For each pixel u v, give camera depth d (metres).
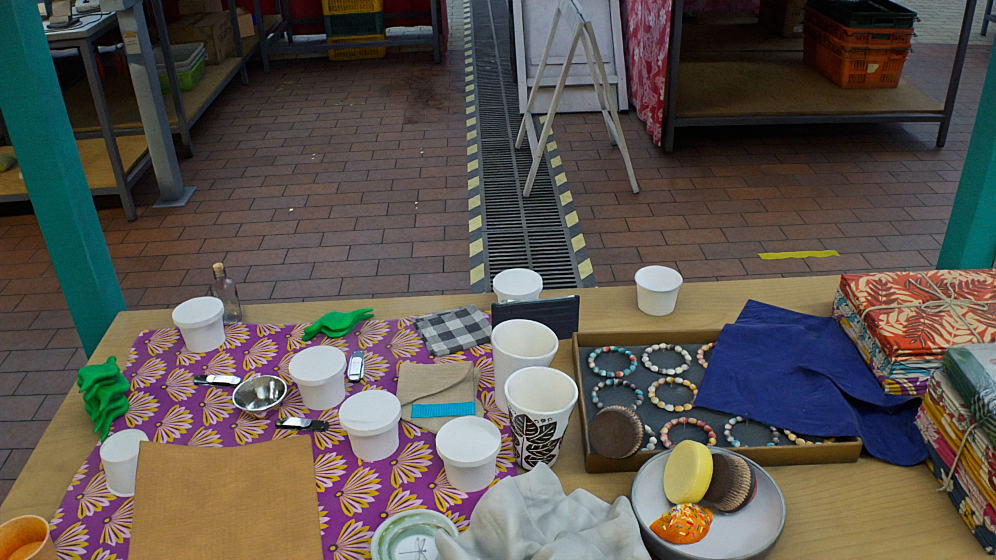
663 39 3.601
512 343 1.024
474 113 4.346
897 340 1.002
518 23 4.285
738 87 4.066
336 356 1.043
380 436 0.937
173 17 5.914
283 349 1.159
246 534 0.854
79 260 1.236
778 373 1.050
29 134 1.118
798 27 4.920
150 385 1.091
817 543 0.826
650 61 3.894
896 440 0.954
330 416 1.029
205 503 0.894
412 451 0.970
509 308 1.121
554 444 0.906
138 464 0.893
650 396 1.025
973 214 1.286
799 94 3.965
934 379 0.902
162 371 1.118
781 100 3.884
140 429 1.011
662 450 0.916
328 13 5.178
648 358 1.105
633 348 1.126
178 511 0.881
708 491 0.842
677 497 0.847
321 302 1.268
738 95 3.953
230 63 4.736
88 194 1.239
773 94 3.965
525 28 4.331
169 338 1.189
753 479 0.835
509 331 1.015
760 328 1.118
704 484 0.833
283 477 0.930
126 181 3.245
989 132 1.223
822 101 3.871
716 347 1.100
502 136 4.035
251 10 5.929
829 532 0.838
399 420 1.020
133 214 3.306
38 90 1.088
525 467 0.931
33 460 0.961
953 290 1.098
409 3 5.822
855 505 0.869
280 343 1.172
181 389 1.082
